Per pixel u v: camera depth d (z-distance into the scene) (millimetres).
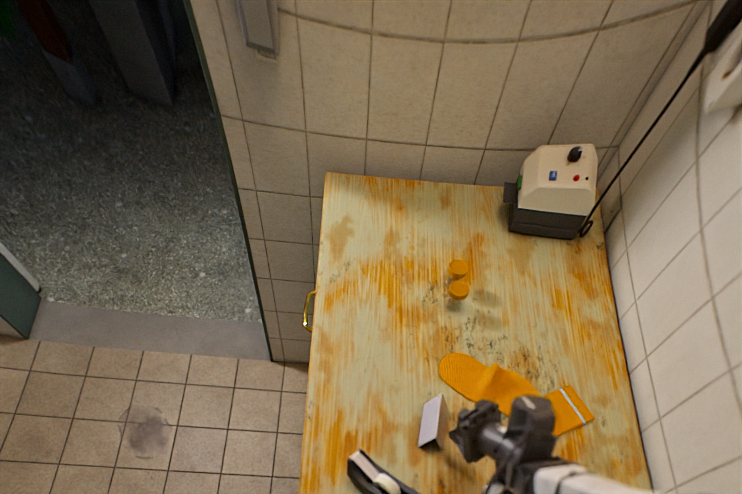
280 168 1223
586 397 987
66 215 2166
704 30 1033
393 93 1080
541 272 1109
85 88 2336
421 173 1220
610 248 1143
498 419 773
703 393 820
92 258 2099
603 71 1081
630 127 1158
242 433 1841
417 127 1131
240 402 1892
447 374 980
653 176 1038
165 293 2064
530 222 1117
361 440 913
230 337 2005
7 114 2298
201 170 2345
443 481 892
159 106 2447
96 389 1866
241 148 1189
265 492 1757
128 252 2129
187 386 1901
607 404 984
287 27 1019
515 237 1145
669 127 1033
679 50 1079
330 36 1021
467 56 1039
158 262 2123
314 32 1019
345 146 1170
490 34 1020
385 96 1085
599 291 1098
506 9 1002
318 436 909
